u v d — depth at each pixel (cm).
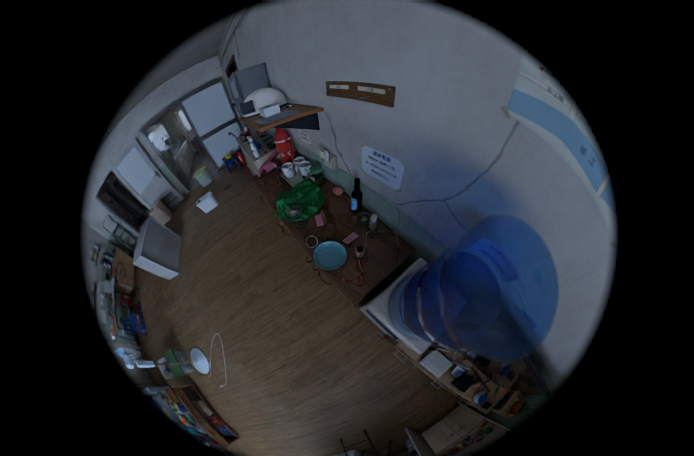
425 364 67.3
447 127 26.8
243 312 131.4
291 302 139.2
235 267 156.9
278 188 97.3
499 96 11.6
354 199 75.0
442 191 41.7
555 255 17.1
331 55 26.6
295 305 137.8
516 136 14.9
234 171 256.6
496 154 21.6
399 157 46.0
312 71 37.3
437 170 38.3
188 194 239.6
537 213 19.4
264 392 85.6
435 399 77.5
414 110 29.6
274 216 191.2
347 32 15.4
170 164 177.1
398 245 74.6
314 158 93.7
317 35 19.1
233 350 107.9
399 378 97.8
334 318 131.8
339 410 79.8
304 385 95.5
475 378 54.9
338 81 35.2
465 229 42.6
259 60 44.0
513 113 11.9
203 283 144.7
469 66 10.5
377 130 44.0
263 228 182.6
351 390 93.5
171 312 116.9
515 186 21.9
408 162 44.7
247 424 50.6
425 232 60.2
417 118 30.9
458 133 25.8
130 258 131.3
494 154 22.1
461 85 15.8
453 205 41.5
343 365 108.1
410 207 58.4
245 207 202.5
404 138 39.1
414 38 10.8
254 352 110.1
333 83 36.9
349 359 111.3
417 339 46.4
